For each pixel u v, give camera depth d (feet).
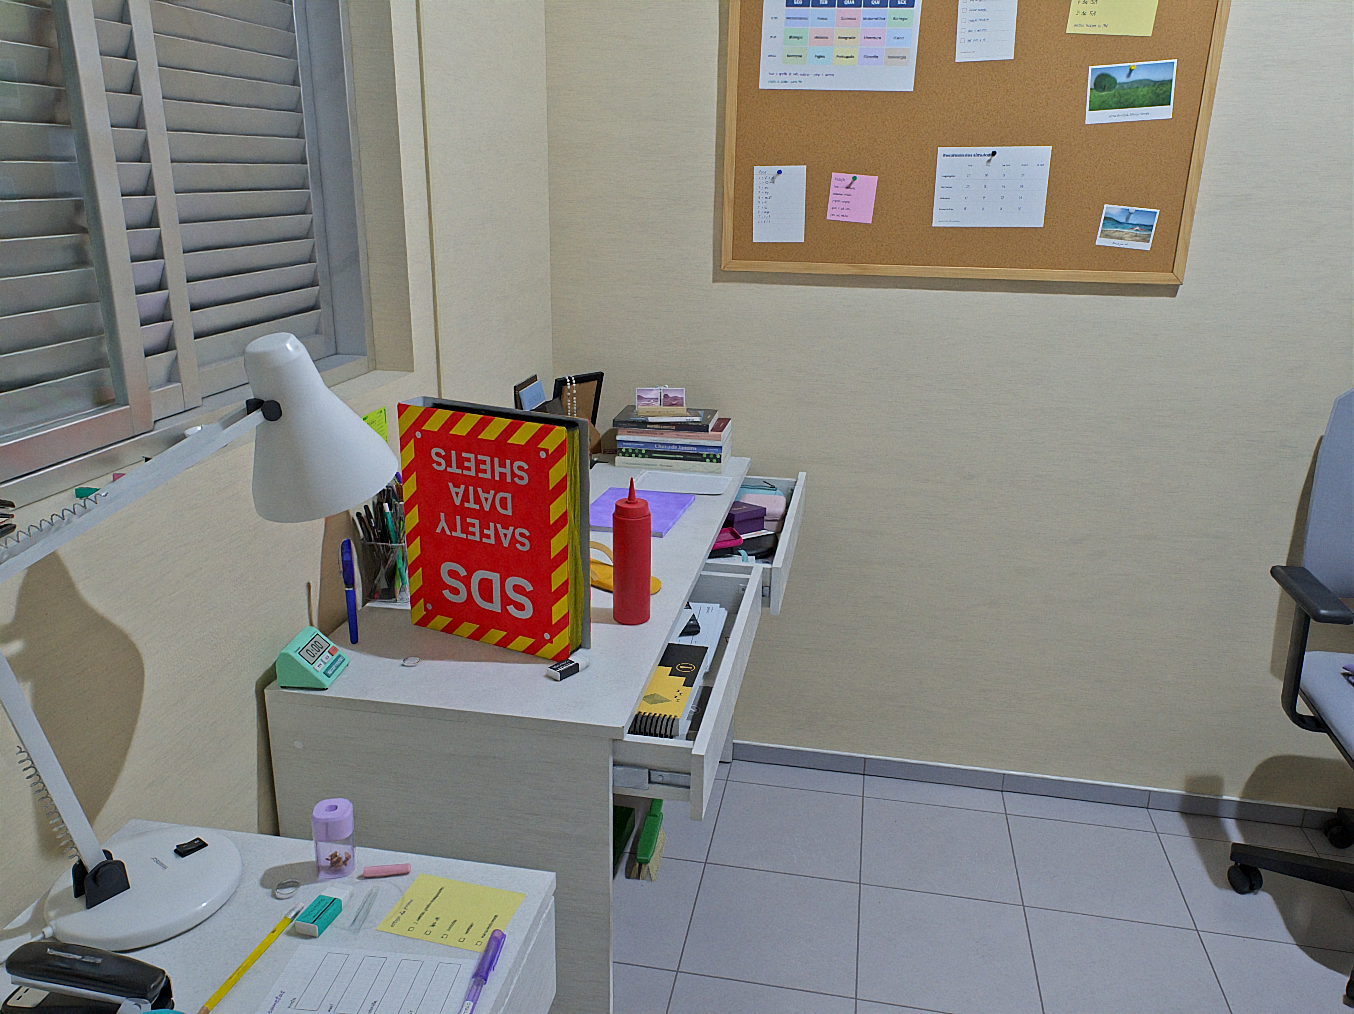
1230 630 7.448
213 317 4.408
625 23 6.984
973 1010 6.013
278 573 4.314
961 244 6.968
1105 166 6.679
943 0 6.570
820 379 7.444
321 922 2.888
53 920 2.862
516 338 6.954
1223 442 7.084
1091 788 7.964
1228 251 6.738
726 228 7.197
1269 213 6.635
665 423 7.224
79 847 2.851
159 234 3.924
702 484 7.000
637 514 4.688
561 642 4.431
